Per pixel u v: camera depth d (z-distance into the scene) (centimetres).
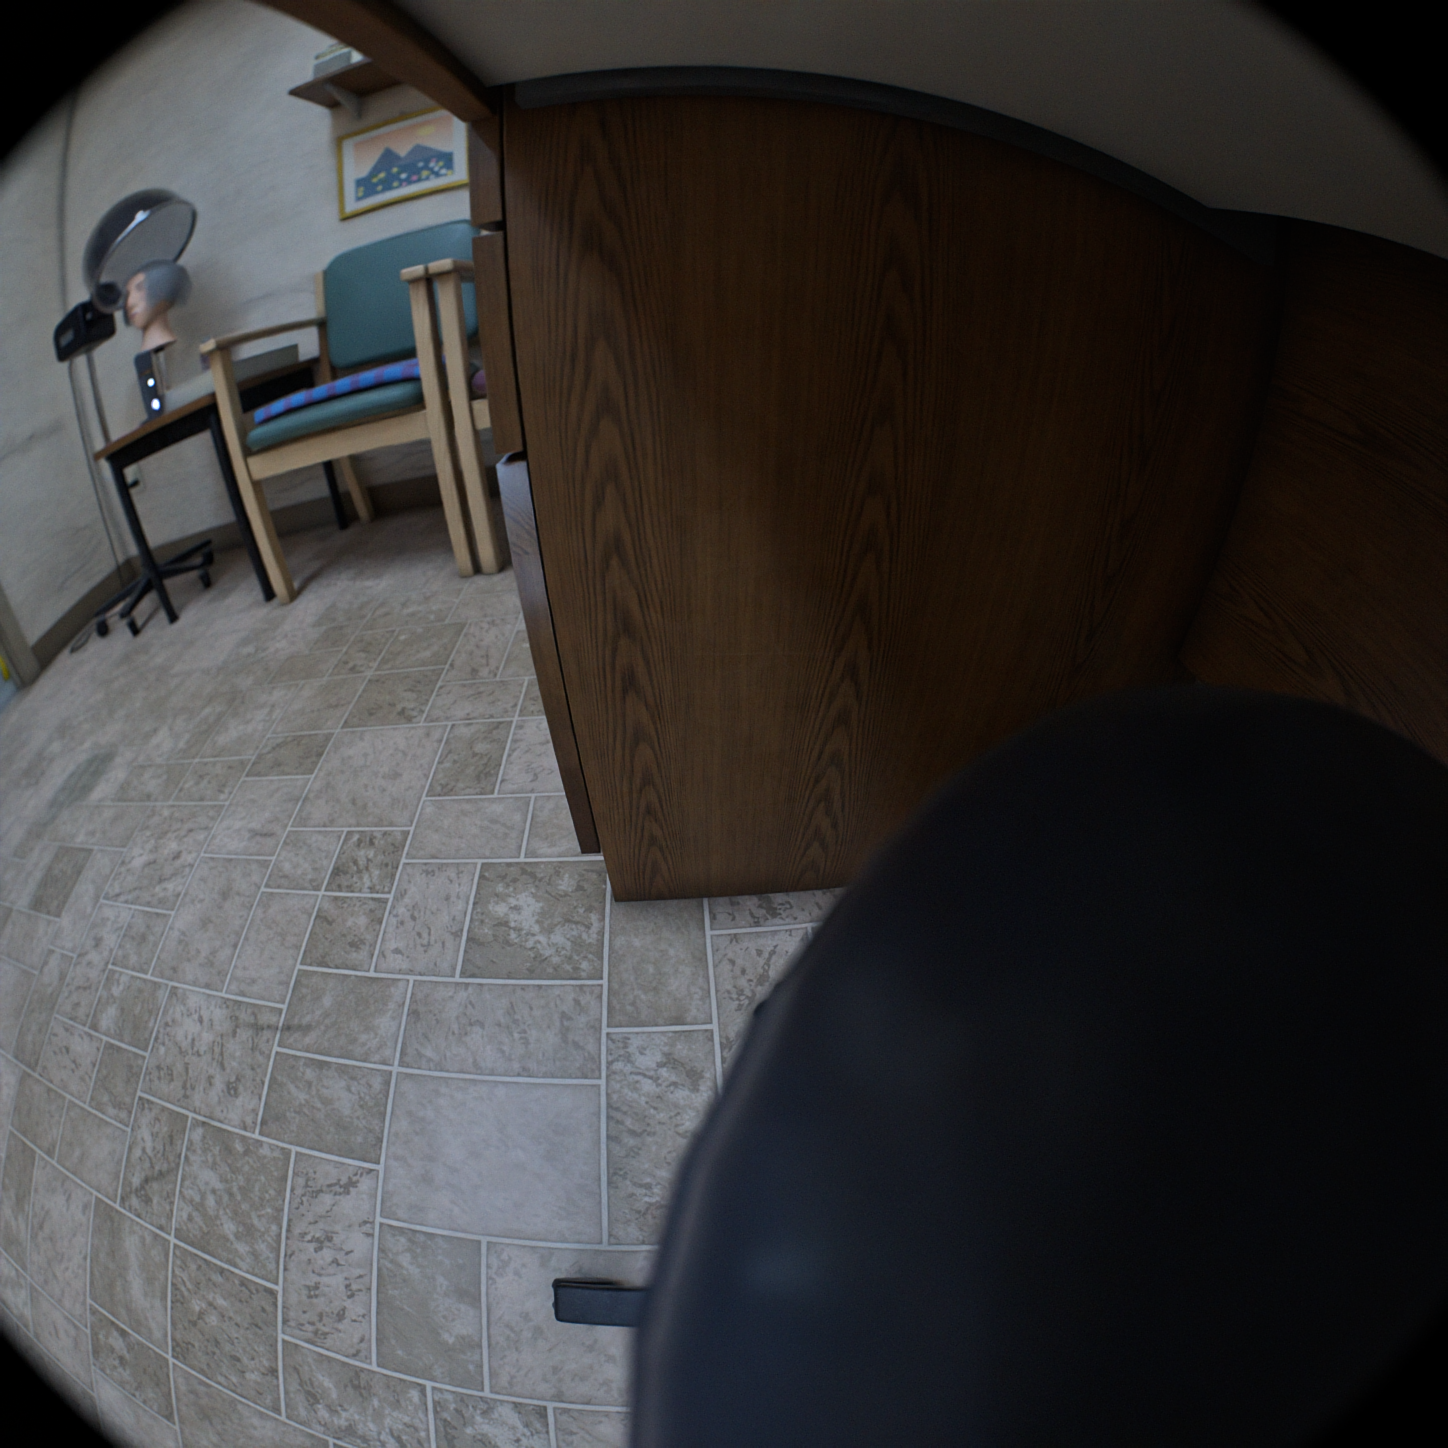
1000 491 32.7
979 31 7.6
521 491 31.2
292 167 73.7
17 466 75.0
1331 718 10.1
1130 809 8.3
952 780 12.1
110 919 50.4
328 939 54.2
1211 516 33.2
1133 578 37.2
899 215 21.1
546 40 9.8
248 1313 22.1
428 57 8.1
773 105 16.7
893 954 8.2
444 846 64.8
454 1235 33.8
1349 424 18.9
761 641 39.7
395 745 77.8
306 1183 34.3
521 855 64.2
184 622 114.1
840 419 29.6
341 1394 19.0
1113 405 28.1
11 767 71.2
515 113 15.7
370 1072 43.9
